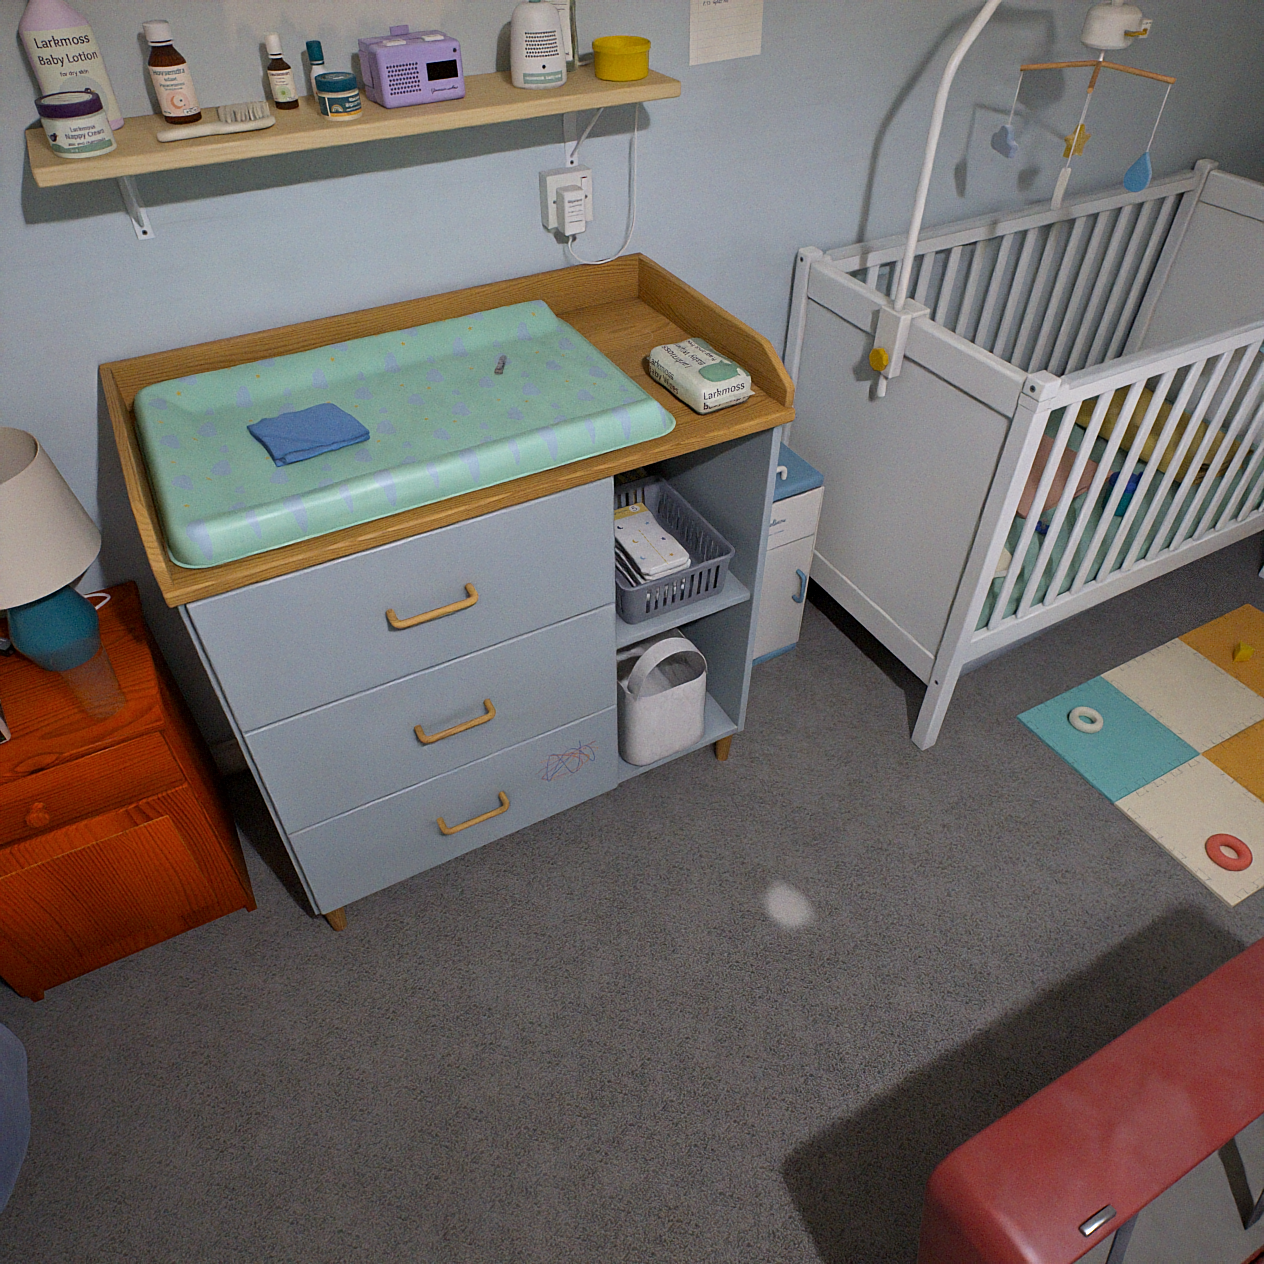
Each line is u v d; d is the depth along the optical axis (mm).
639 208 1704
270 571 1172
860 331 1831
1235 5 2109
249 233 1417
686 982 1685
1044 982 1681
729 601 1714
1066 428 1592
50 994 1675
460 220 1560
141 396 1384
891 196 1968
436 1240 1388
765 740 2111
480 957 1723
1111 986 1675
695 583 1665
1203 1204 1289
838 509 2092
